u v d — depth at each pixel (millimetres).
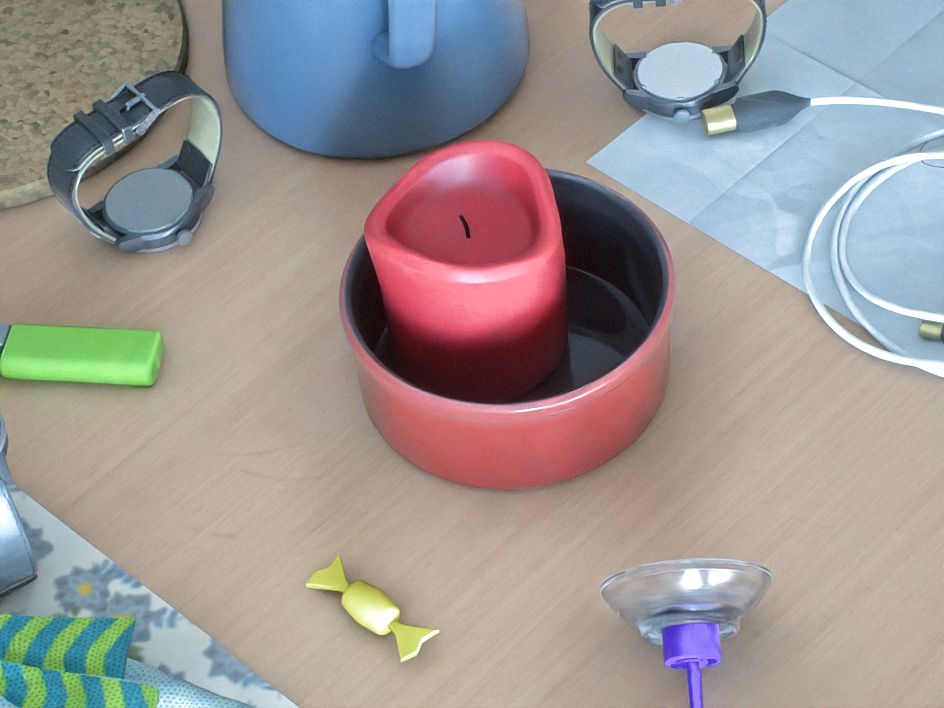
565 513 949
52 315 1038
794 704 886
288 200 1073
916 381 980
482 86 1077
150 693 886
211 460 980
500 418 919
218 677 909
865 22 1120
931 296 1009
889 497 944
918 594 913
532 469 946
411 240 956
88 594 940
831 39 1114
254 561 945
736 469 958
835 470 954
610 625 914
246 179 1083
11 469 984
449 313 939
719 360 995
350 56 1045
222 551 949
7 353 1009
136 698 885
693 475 957
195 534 956
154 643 921
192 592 938
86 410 1002
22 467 984
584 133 1087
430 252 952
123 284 1046
